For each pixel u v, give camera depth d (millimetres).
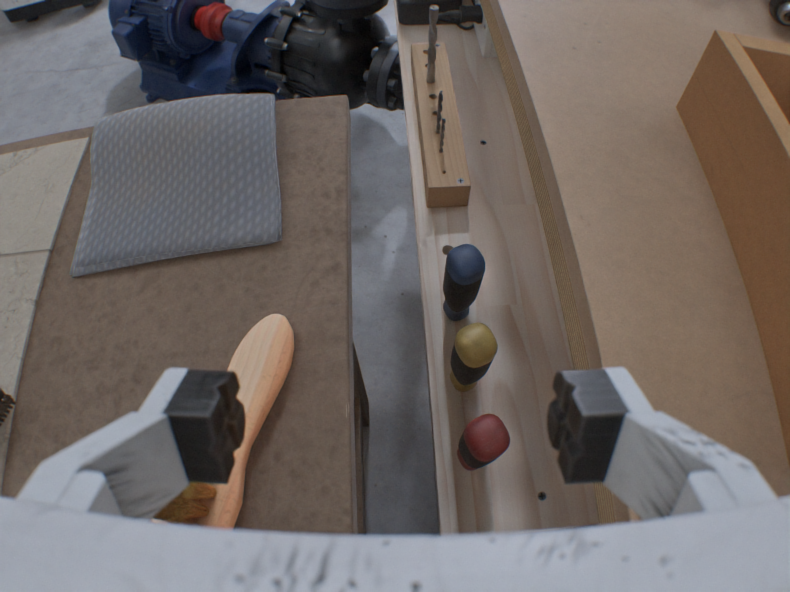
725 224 286
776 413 232
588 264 276
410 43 682
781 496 211
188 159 301
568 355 466
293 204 299
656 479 80
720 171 288
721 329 256
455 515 404
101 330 263
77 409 242
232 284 275
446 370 463
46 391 247
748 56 270
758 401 236
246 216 290
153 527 53
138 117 309
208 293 273
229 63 1357
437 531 857
